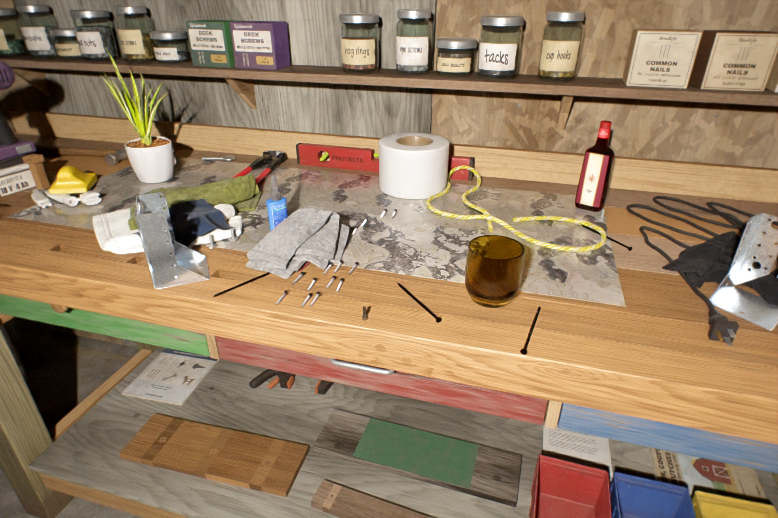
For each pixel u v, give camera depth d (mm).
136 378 1520
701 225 949
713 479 1197
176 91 1385
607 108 1106
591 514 1131
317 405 1431
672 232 921
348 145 1254
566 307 702
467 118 1200
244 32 1148
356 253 842
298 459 1244
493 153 1162
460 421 1379
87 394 1768
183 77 1359
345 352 687
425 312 690
